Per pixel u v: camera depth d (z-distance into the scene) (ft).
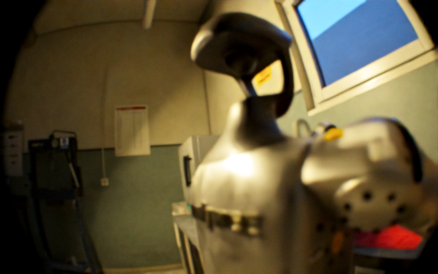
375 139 0.395
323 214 0.491
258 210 0.505
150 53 8.414
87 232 6.005
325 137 0.525
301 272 0.431
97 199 6.499
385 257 0.784
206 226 0.744
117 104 7.496
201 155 4.569
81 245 5.737
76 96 6.808
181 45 9.064
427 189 0.291
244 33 0.731
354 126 0.480
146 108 7.929
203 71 9.217
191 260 5.653
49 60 6.340
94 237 6.079
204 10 8.797
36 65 5.978
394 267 0.690
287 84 0.820
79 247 5.672
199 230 0.818
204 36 0.762
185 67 8.923
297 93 3.948
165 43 8.778
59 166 6.056
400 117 1.981
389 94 2.114
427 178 0.298
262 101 0.786
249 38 0.765
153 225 7.142
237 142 0.677
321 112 3.409
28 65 5.737
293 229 0.451
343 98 2.937
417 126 1.724
